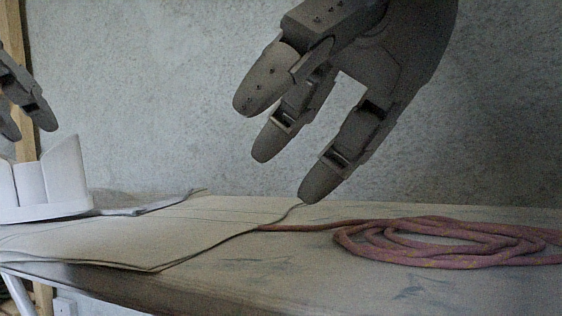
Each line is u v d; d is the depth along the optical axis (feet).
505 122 1.768
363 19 0.728
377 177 2.142
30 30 3.659
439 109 1.904
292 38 0.733
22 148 3.815
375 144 0.963
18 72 1.356
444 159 1.938
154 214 1.507
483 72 1.774
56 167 1.409
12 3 3.508
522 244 0.750
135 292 0.851
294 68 0.729
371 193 2.179
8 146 4.350
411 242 0.889
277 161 2.472
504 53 1.717
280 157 2.454
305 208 1.503
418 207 1.401
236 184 2.691
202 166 2.829
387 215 1.285
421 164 2.002
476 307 0.571
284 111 1.093
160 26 2.774
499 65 1.736
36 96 1.430
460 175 1.914
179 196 1.895
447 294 0.623
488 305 0.576
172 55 2.768
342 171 0.994
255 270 0.791
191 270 0.813
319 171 1.024
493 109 1.783
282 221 1.275
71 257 0.943
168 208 1.642
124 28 2.975
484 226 0.993
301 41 0.719
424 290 0.644
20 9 3.678
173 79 2.810
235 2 2.402
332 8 0.703
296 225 1.119
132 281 0.848
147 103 3.006
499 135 1.791
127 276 0.862
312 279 0.723
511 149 1.776
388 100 0.870
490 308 0.566
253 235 1.099
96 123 3.402
